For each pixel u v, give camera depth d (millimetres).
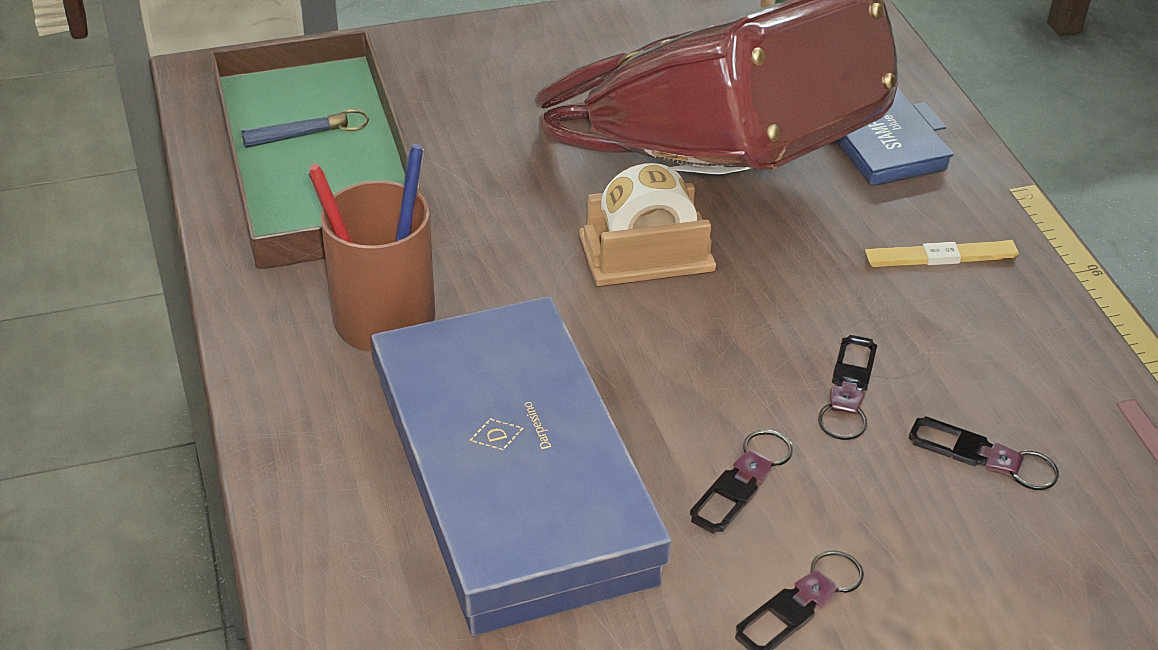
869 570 985
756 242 1211
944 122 1328
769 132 1081
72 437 2303
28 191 2711
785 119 1099
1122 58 3068
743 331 1139
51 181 2732
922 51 1405
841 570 984
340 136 1290
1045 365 1120
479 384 1032
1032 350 1130
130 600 2095
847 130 1172
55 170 2754
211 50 1385
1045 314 1158
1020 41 3105
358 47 1366
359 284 1074
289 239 1166
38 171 2751
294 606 957
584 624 951
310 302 1153
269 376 1097
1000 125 2902
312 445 1052
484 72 1369
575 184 1258
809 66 1122
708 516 1014
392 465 1040
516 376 1038
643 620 954
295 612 954
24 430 2311
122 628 2062
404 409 1014
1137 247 2658
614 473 978
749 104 1069
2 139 2816
